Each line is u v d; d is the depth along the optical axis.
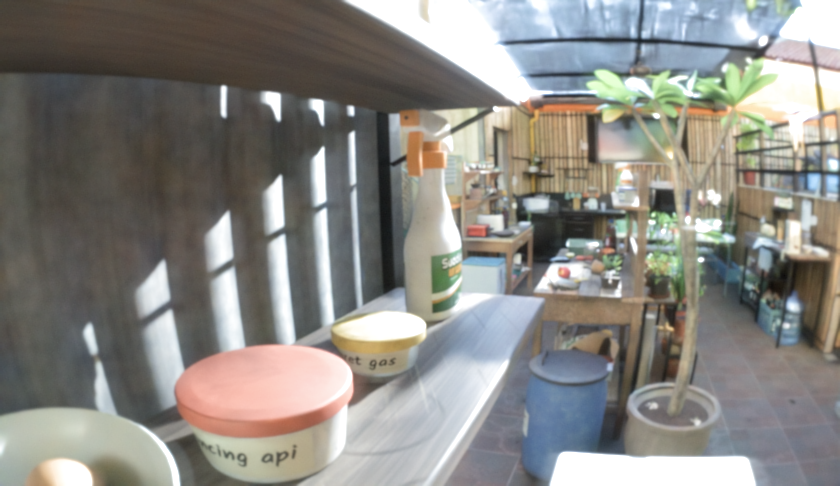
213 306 0.351
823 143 2.670
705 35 4.106
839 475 1.246
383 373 0.355
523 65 6.243
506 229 4.925
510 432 2.374
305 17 0.188
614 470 0.519
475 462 2.108
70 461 0.136
